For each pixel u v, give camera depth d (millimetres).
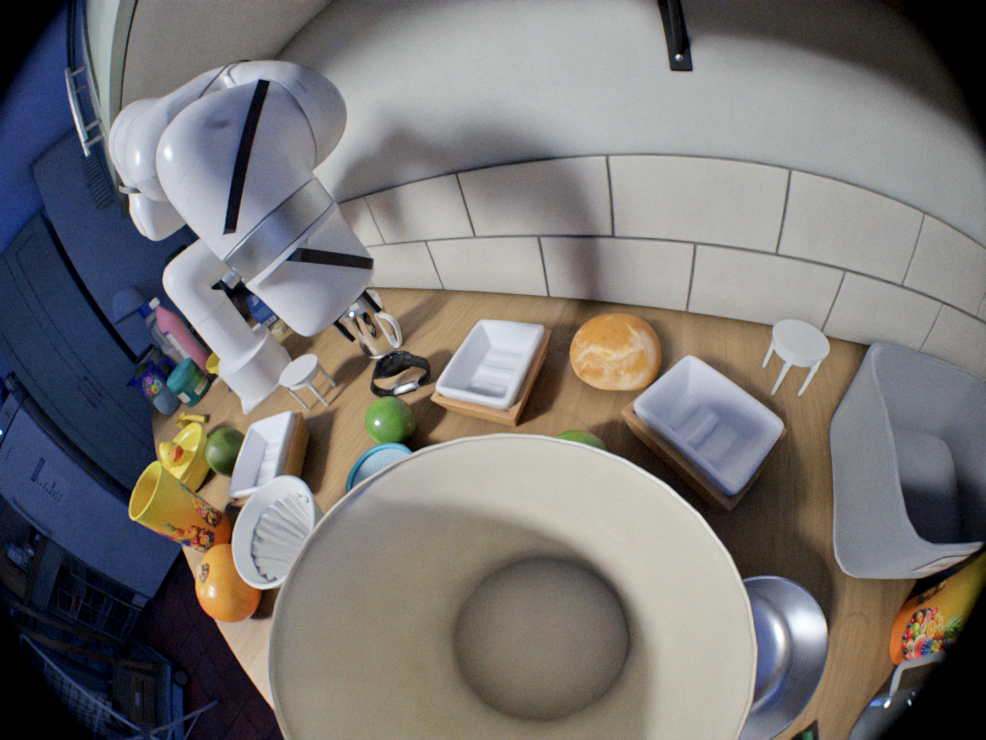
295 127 126
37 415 463
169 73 163
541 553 208
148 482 233
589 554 173
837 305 229
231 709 522
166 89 189
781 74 132
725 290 314
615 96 239
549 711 128
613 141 276
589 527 143
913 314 149
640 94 226
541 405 331
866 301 197
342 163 457
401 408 318
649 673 96
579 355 315
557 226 375
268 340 486
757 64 140
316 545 103
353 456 344
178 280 333
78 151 414
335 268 174
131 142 94
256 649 181
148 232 201
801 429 210
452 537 162
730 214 254
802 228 212
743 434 214
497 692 146
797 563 138
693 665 64
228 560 208
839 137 131
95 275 705
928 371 98
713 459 210
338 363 491
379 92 335
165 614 853
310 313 175
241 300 1022
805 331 215
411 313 538
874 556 77
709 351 313
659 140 251
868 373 132
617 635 158
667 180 269
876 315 194
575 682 141
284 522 253
